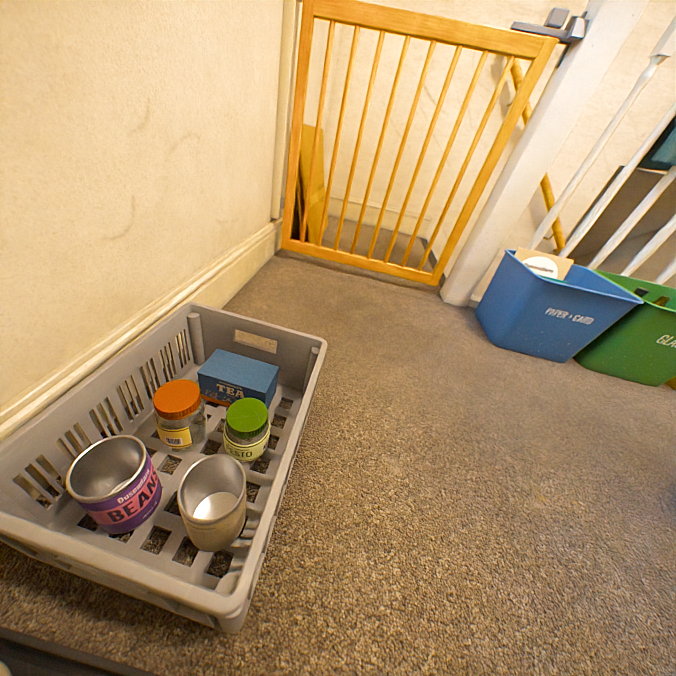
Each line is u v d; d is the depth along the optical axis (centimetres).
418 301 103.7
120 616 29.0
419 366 72.1
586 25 62.8
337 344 73.5
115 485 36.8
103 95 32.6
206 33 46.5
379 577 35.5
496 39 67.6
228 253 74.3
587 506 48.6
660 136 74.7
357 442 50.7
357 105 151.5
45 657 25.7
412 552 38.3
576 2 117.5
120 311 43.6
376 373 66.9
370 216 181.9
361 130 83.6
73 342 36.9
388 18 69.1
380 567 36.3
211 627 29.5
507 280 85.7
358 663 29.3
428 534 40.5
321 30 106.5
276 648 29.1
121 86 34.4
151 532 34.7
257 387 46.1
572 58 65.4
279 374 55.2
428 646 31.3
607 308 72.3
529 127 76.7
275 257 113.3
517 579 38.0
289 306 84.6
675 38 62.1
